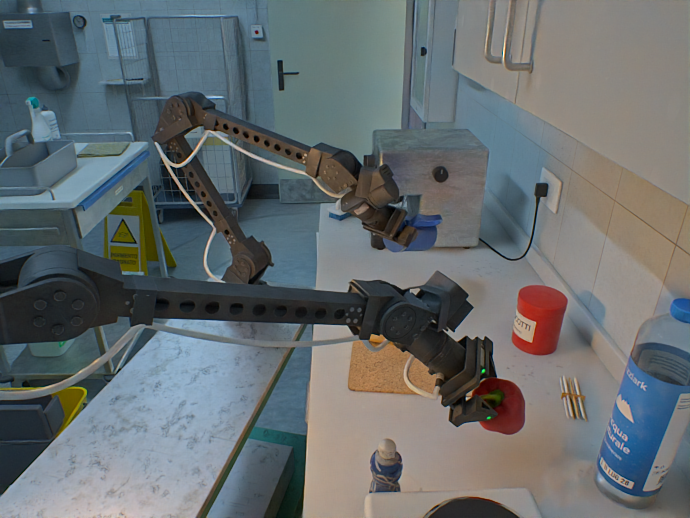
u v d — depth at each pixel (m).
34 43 3.605
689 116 0.348
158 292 0.510
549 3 0.572
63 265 0.459
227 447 0.940
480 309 1.190
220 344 1.223
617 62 0.437
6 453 1.673
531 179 1.410
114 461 0.910
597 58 0.470
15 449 1.665
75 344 2.284
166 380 1.107
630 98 0.419
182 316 0.534
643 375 0.635
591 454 0.807
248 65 4.009
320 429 0.859
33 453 1.675
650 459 0.668
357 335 0.655
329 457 0.806
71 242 1.833
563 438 0.838
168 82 4.051
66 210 1.777
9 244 1.830
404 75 3.924
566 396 0.912
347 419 0.880
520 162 1.492
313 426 0.866
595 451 0.812
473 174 1.363
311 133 4.043
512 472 0.778
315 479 0.769
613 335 0.998
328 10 3.645
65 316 0.453
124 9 3.803
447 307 0.700
